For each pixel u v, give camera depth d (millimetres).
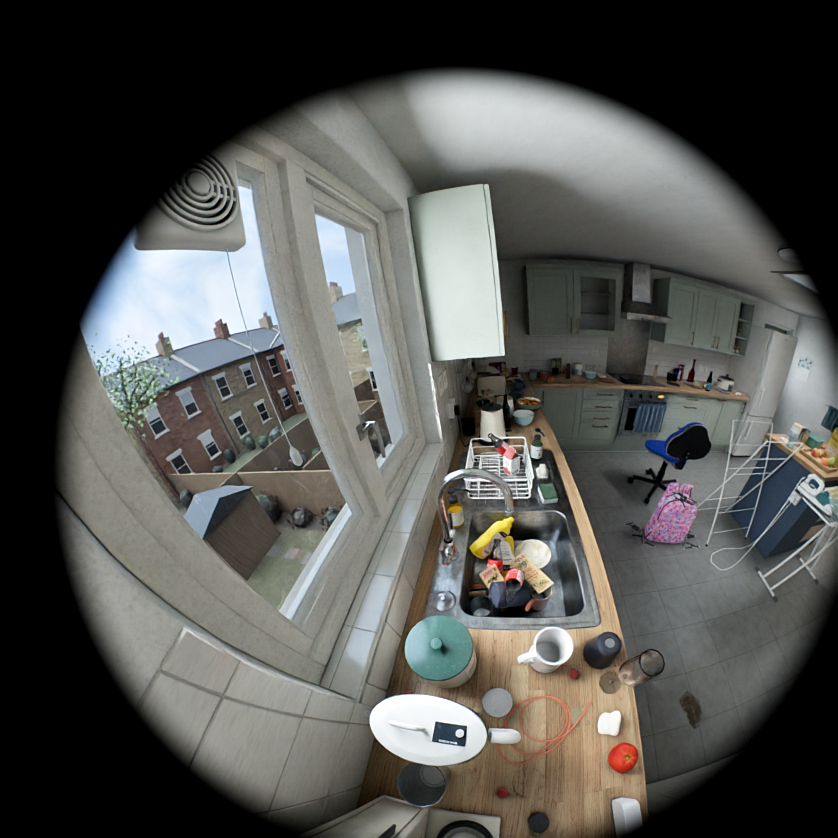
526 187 703
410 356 918
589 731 319
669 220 720
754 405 1806
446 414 1224
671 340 2017
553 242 1507
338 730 264
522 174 598
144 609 89
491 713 356
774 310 1448
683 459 1562
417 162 497
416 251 717
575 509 906
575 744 303
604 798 188
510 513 643
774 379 1534
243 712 136
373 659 431
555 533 955
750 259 726
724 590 1090
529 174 593
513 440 1429
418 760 204
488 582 776
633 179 480
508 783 260
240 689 146
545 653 495
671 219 701
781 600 801
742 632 809
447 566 770
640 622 1154
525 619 586
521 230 1279
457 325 878
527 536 1006
